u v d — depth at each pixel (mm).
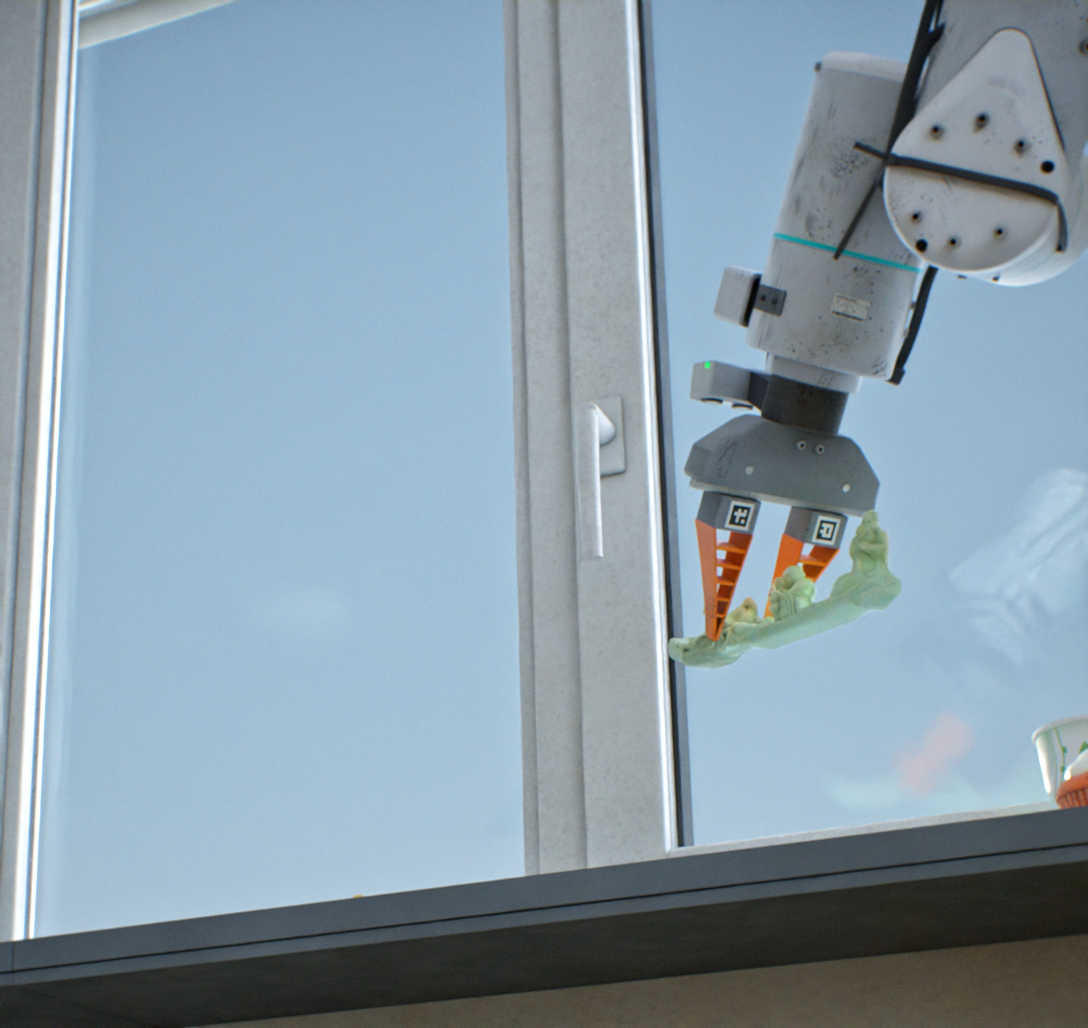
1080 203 1242
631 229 1785
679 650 1453
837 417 1377
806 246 1327
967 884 1235
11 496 2003
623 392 1744
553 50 1896
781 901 1266
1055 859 1196
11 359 2051
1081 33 1158
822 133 1317
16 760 1927
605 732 1663
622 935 1345
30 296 2080
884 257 1320
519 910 1317
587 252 1796
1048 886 1244
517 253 1864
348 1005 1549
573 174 1825
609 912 1294
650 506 1708
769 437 1370
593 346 1768
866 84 1296
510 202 1882
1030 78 1156
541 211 1852
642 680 1663
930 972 1407
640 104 1850
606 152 1817
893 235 1317
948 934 1363
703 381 1419
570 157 1831
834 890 1243
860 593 1336
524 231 1853
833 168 1312
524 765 1719
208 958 1399
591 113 1835
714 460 1360
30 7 2177
